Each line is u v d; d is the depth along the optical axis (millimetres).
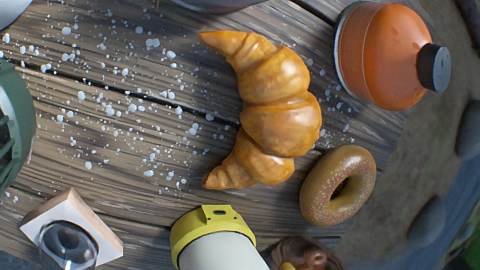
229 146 226
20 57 141
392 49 165
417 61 160
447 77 156
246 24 190
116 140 193
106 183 203
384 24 164
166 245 248
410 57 161
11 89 123
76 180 193
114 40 165
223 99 208
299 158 255
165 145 208
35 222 172
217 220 217
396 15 161
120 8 157
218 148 223
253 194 254
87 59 163
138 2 160
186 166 221
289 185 265
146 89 186
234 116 217
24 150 139
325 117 246
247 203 257
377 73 179
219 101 208
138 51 174
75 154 186
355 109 256
